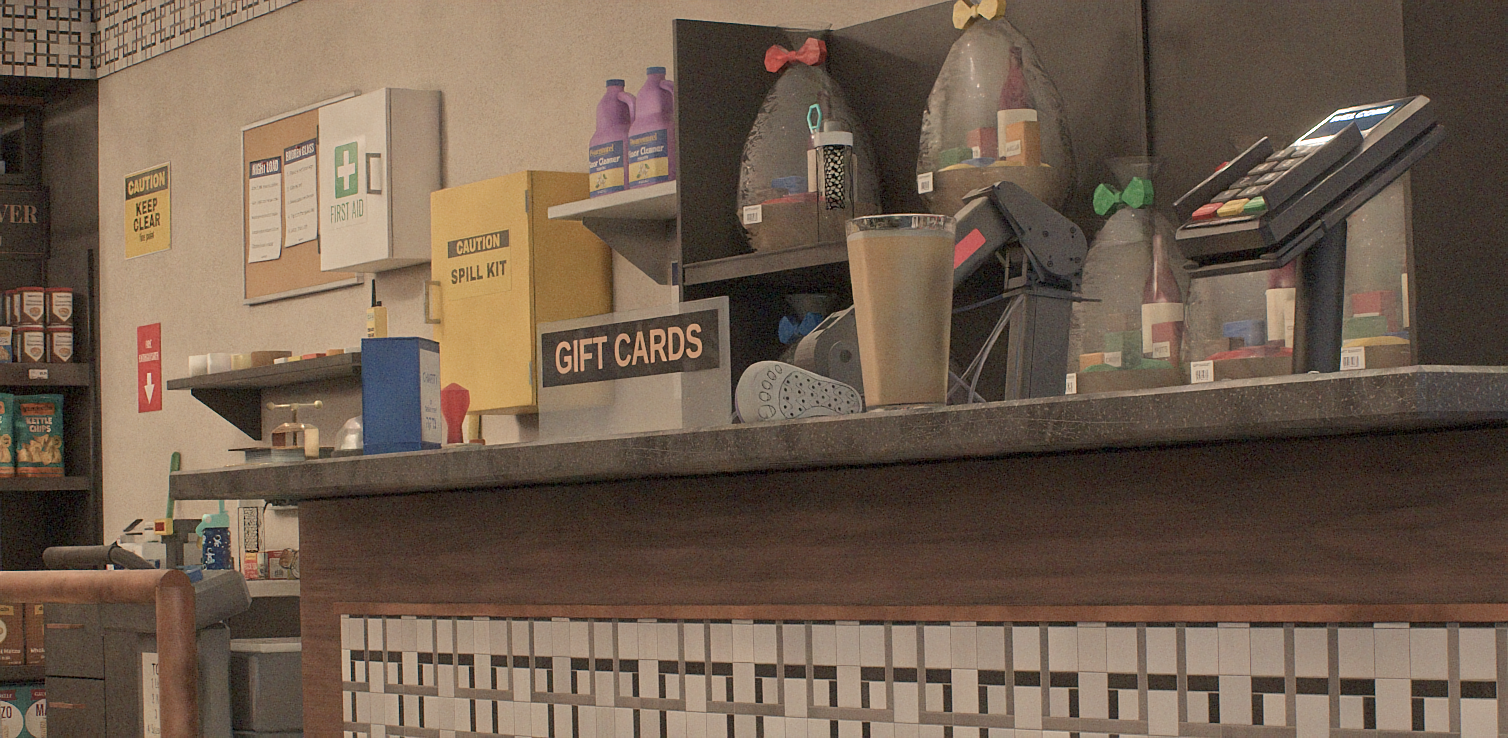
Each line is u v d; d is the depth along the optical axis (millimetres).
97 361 9599
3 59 9440
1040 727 2231
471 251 7114
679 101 6029
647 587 2680
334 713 3188
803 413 2539
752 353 6092
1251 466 2052
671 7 6814
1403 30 4414
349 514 3159
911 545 2365
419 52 7802
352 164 7762
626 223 6769
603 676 2736
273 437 3200
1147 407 1927
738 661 2557
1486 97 4502
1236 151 5223
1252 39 5189
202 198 8925
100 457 9574
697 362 2671
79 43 9585
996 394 5767
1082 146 5562
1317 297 1950
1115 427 1953
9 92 10021
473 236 7106
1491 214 4493
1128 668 2151
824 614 2450
